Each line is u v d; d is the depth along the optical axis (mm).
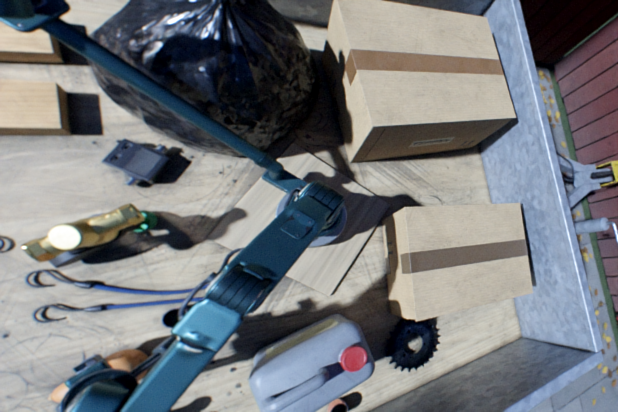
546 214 925
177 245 678
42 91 589
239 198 749
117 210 545
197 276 686
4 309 548
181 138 672
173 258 671
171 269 666
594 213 2065
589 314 847
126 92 577
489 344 1031
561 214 868
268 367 560
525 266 914
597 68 1896
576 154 2111
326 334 621
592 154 2011
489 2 984
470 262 821
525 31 908
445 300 767
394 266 835
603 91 1887
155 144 687
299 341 642
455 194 1061
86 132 636
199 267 690
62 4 415
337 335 622
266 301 742
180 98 529
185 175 704
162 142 694
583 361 809
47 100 590
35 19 400
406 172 982
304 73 695
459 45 850
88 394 395
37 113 581
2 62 594
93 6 673
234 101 602
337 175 864
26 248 483
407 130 772
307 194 604
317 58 899
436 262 771
